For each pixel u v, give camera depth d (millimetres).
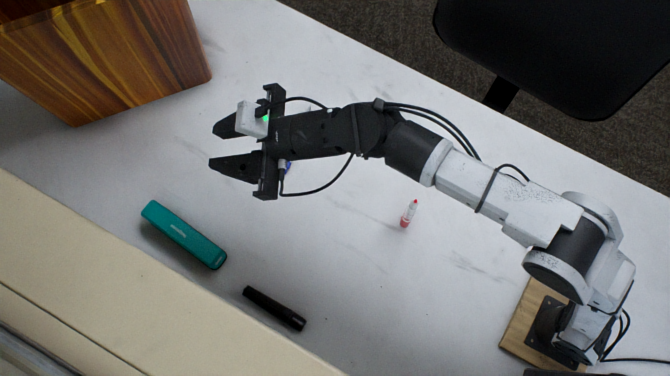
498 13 1081
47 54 836
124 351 753
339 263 996
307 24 1127
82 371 747
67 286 777
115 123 1071
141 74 981
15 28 765
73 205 1028
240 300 980
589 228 589
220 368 747
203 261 949
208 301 771
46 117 1075
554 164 1045
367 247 1004
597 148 1836
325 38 1118
